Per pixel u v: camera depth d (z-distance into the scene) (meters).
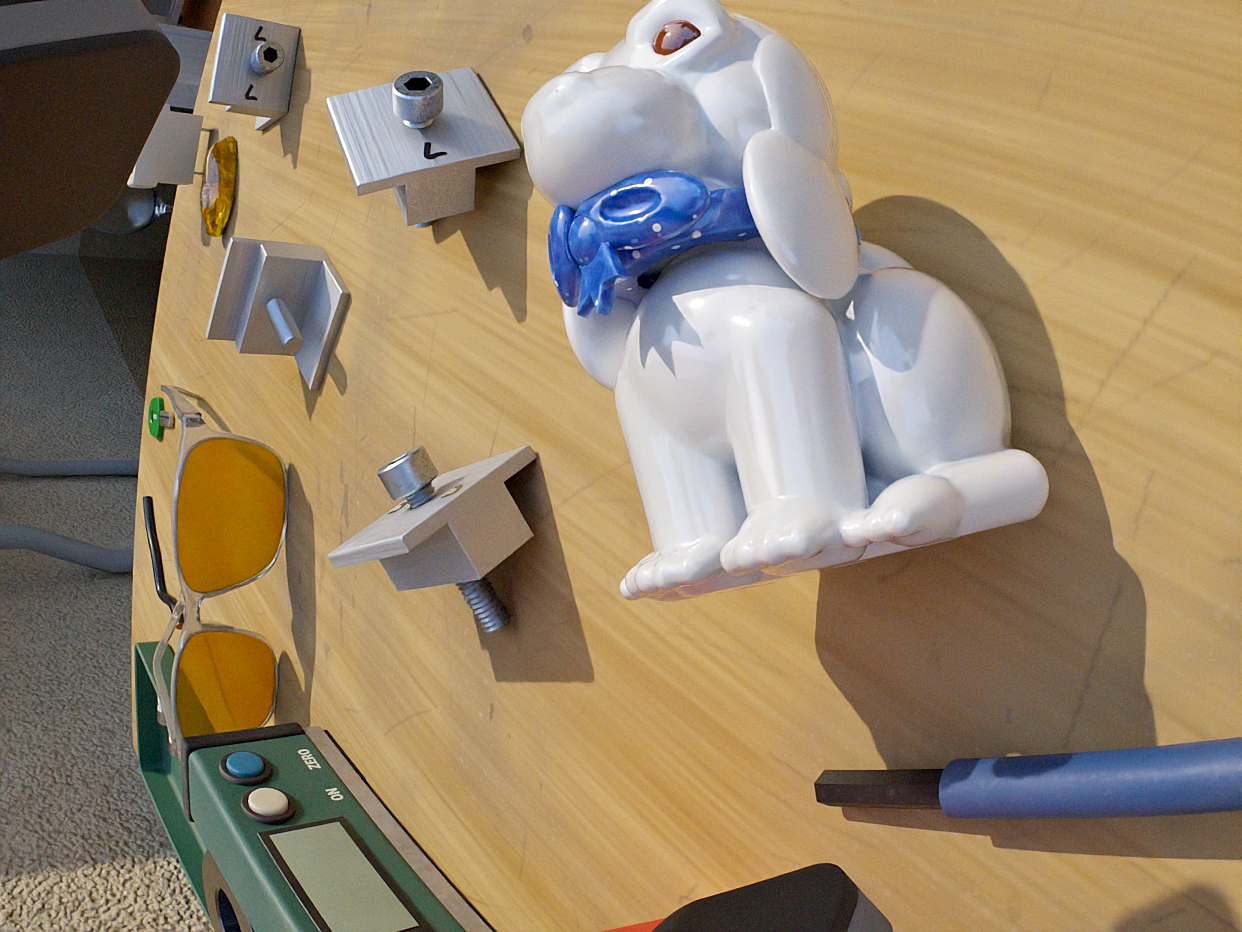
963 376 0.109
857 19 0.149
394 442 0.269
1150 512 0.115
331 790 0.277
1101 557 0.121
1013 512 0.106
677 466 0.116
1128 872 0.114
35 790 0.568
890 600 0.148
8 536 0.769
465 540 0.199
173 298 0.474
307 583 0.321
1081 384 0.123
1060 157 0.124
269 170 0.359
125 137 0.063
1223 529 0.107
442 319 0.249
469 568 0.201
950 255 0.139
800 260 0.102
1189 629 0.110
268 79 0.337
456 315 0.244
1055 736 0.125
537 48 0.219
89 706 0.682
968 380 0.110
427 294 0.255
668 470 0.117
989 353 0.116
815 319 0.106
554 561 0.213
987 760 0.125
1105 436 0.121
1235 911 0.100
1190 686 0.110
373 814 0.272
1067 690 0.124
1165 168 0.111
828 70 0.155
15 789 0.558
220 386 0.399
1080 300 0.123
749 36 0.114
